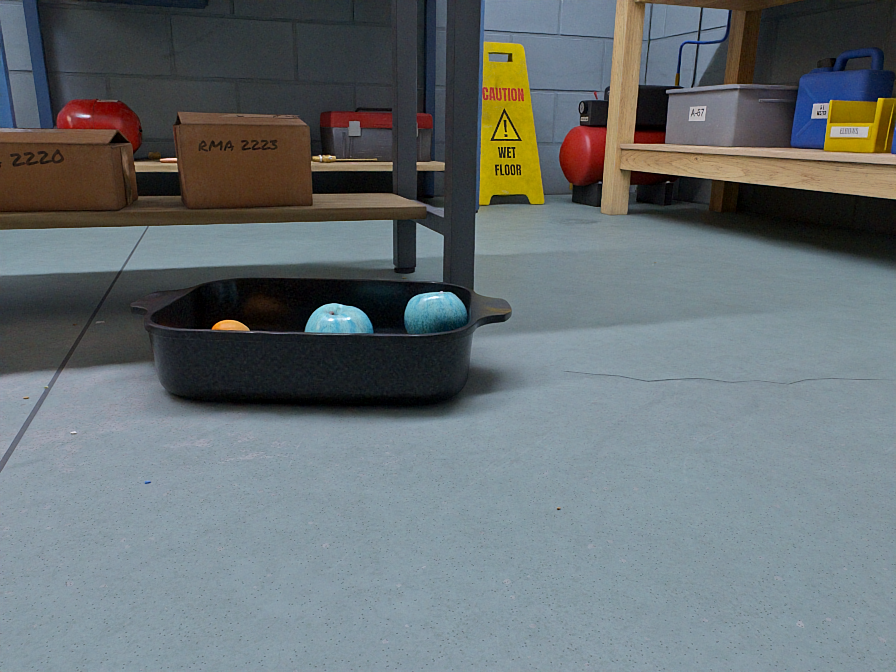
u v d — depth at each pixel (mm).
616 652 399
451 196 1055
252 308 954
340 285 949
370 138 2579
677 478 600
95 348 919
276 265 1482
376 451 641
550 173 3152
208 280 1329
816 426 712
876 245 1882
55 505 542
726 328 1062
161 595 441
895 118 1645
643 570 474
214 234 1884
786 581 465
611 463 625
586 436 680
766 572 474
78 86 2488
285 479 588
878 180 1475
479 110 2357
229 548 491
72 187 1025
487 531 517
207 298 912
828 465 628
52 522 519
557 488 580
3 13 2362
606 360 905
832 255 1716
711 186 2803
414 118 1341
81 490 565
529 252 1688
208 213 1073
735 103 2061
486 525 524
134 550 487
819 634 416
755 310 1172
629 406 755
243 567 470
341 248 1701
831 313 1161
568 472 608
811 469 620
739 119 2075
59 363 860
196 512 535
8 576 457
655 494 573
